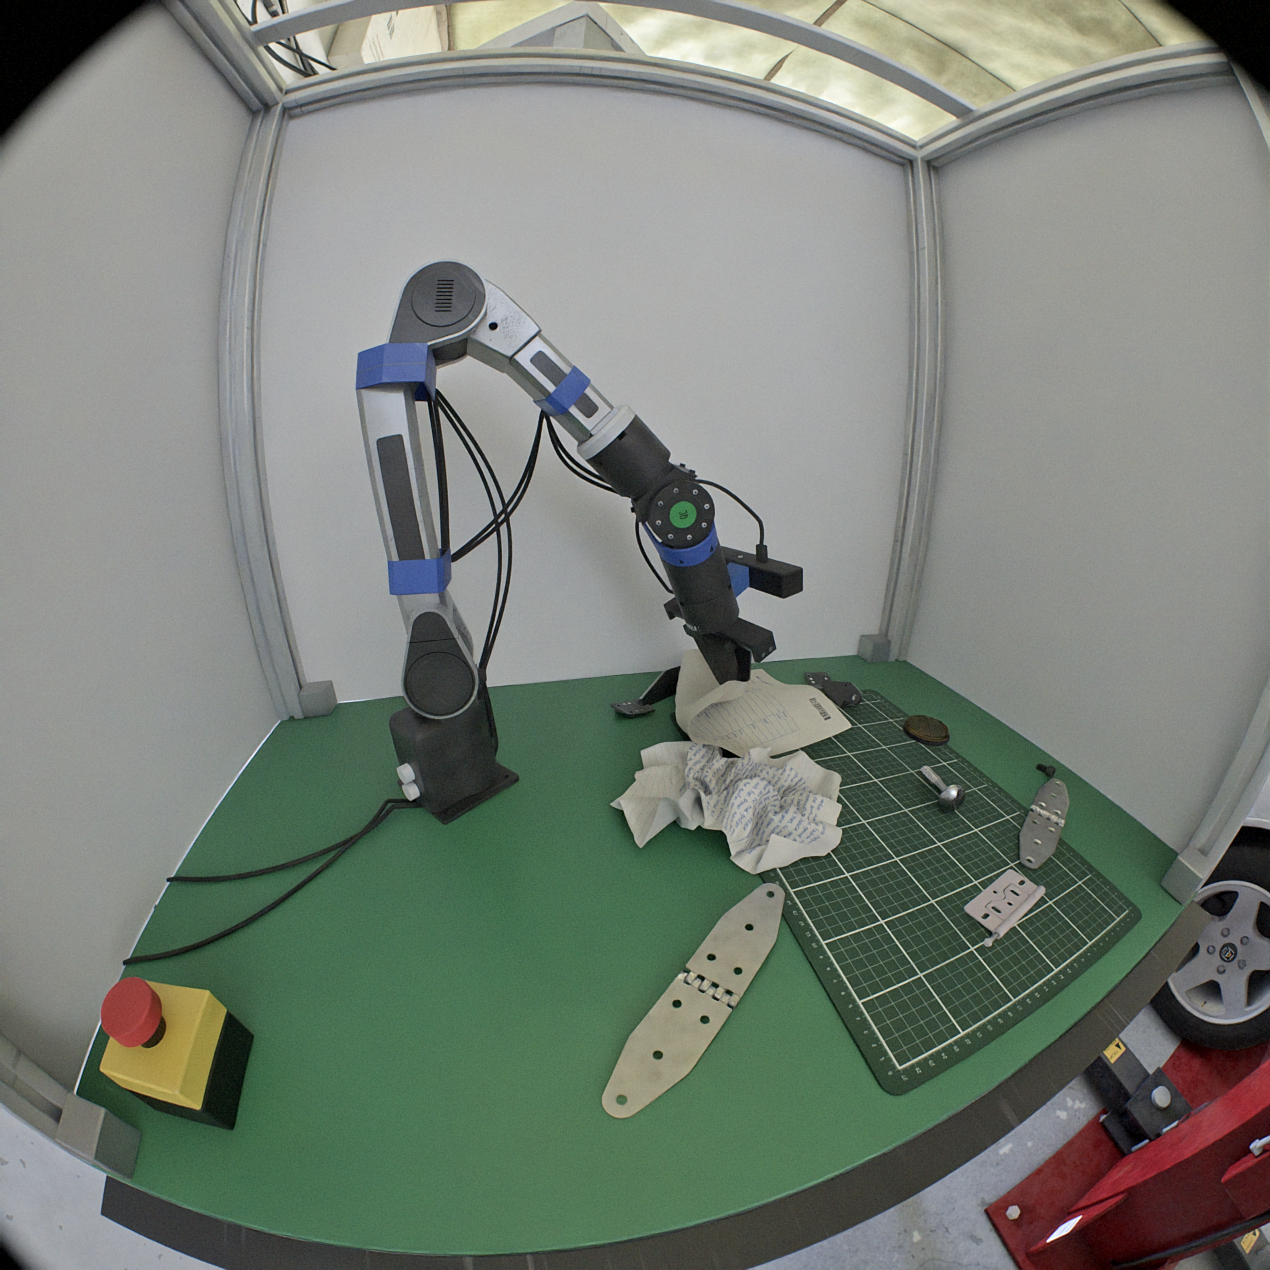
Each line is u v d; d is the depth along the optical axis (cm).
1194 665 29.0
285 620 50.6
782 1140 17.3
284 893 29.5
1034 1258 32.1
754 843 36.5
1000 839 36.1
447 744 38.9
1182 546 28.6
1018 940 26.4
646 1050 22.1
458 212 36.1
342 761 46.3
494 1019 23.6
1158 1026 70.3
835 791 41.2
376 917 29.2
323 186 28.8
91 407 17.0
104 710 22.6
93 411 17.4
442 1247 11.2
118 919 19.9
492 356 29.7
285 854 33.2
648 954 28.5
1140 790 35.7
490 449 50.6
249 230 26.3
